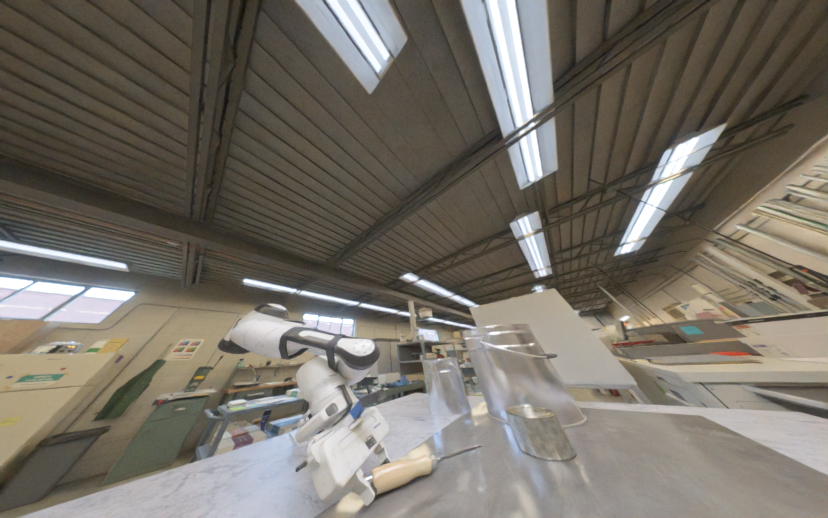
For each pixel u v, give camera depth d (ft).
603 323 27.821
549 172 4.970
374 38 2.685
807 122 4.507
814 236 5.529
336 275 8.814
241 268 9.655
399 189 5.910
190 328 9.603
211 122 3.399
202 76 2.894
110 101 3.656
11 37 2.860
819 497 0.697
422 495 0.869
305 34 3.034
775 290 7.233
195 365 9.049
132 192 5.344
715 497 0.733
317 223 7.118
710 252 8.321
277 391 10.798
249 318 1.725
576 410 1.601
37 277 7.341
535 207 7.103
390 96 3.821
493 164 5.462
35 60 3.135
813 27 3.423
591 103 4.262
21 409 5.146
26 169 3.855
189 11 2.819
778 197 5.698
